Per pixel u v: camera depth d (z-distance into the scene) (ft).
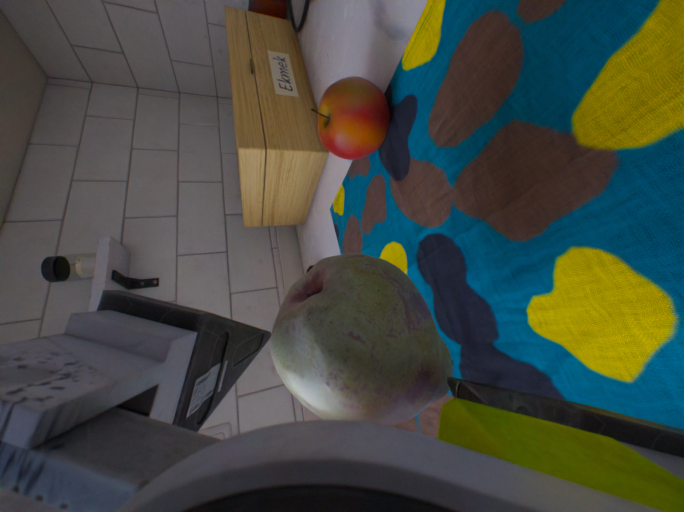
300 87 1.333
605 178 0.304
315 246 1.555
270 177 1.258
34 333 1.400
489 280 0.461
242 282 1.836
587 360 0.336
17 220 1.603
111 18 1.849
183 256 1.795
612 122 0.294
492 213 0.443
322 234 1.400
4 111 1.641
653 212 0.271
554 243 0.360
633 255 0.288
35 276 1.507
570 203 0.339
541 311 0.383
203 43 2.105
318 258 1.515
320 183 1.356
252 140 1.088
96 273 1.364
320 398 0.276
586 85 0.313
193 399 0.191
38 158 1.796
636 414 0.297
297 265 1.928
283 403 1.594
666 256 0.266
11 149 1.667
